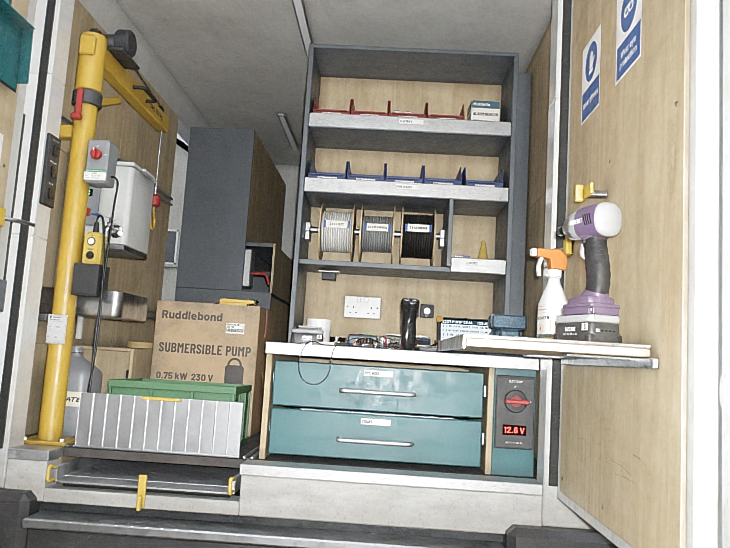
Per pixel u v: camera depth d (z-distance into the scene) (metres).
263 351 2.739
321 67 2.781
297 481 1.923
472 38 2.792
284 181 4.859
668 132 1.177
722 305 1.067
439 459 2.041
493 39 2.789
